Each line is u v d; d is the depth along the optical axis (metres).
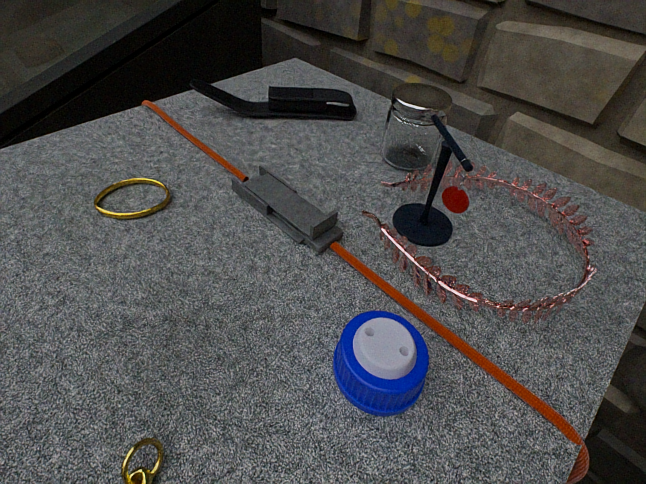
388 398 0.204
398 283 0.286
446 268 0.299
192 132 0.433
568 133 0.601
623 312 0.275
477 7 0.619
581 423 0.217
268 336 0.250
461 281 0.290
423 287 0.284
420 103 0.347
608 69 0.515
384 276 0.290
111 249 0.300
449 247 0.316
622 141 0.551
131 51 0.572
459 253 0.311
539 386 0.232
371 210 0.346
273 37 0.980
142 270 0.285
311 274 0.289
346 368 0.211
